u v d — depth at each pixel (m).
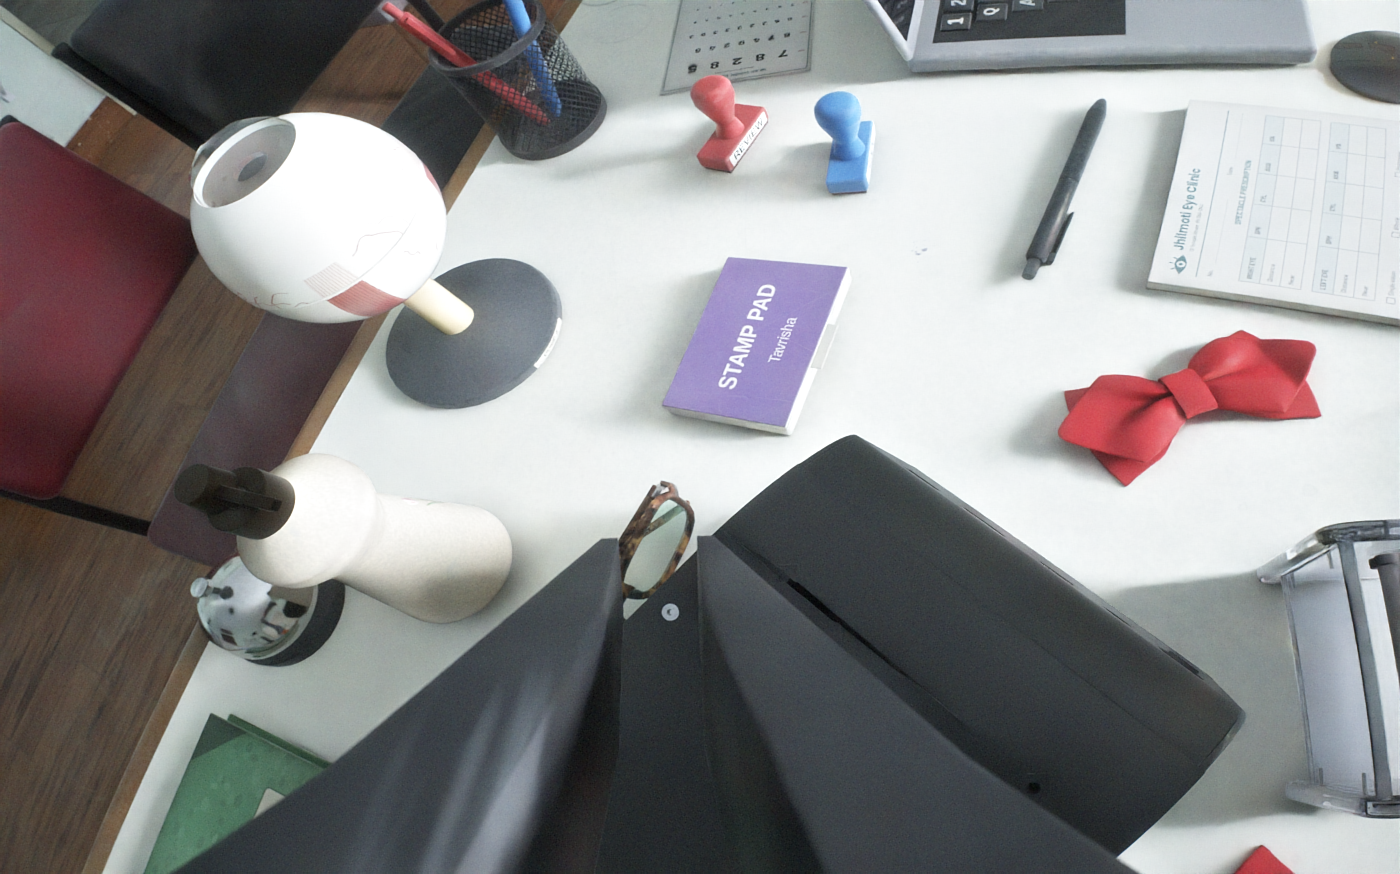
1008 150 0.442
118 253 0.820
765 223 0.475
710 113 0.469
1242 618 0.309
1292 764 0.281
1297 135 0.380
